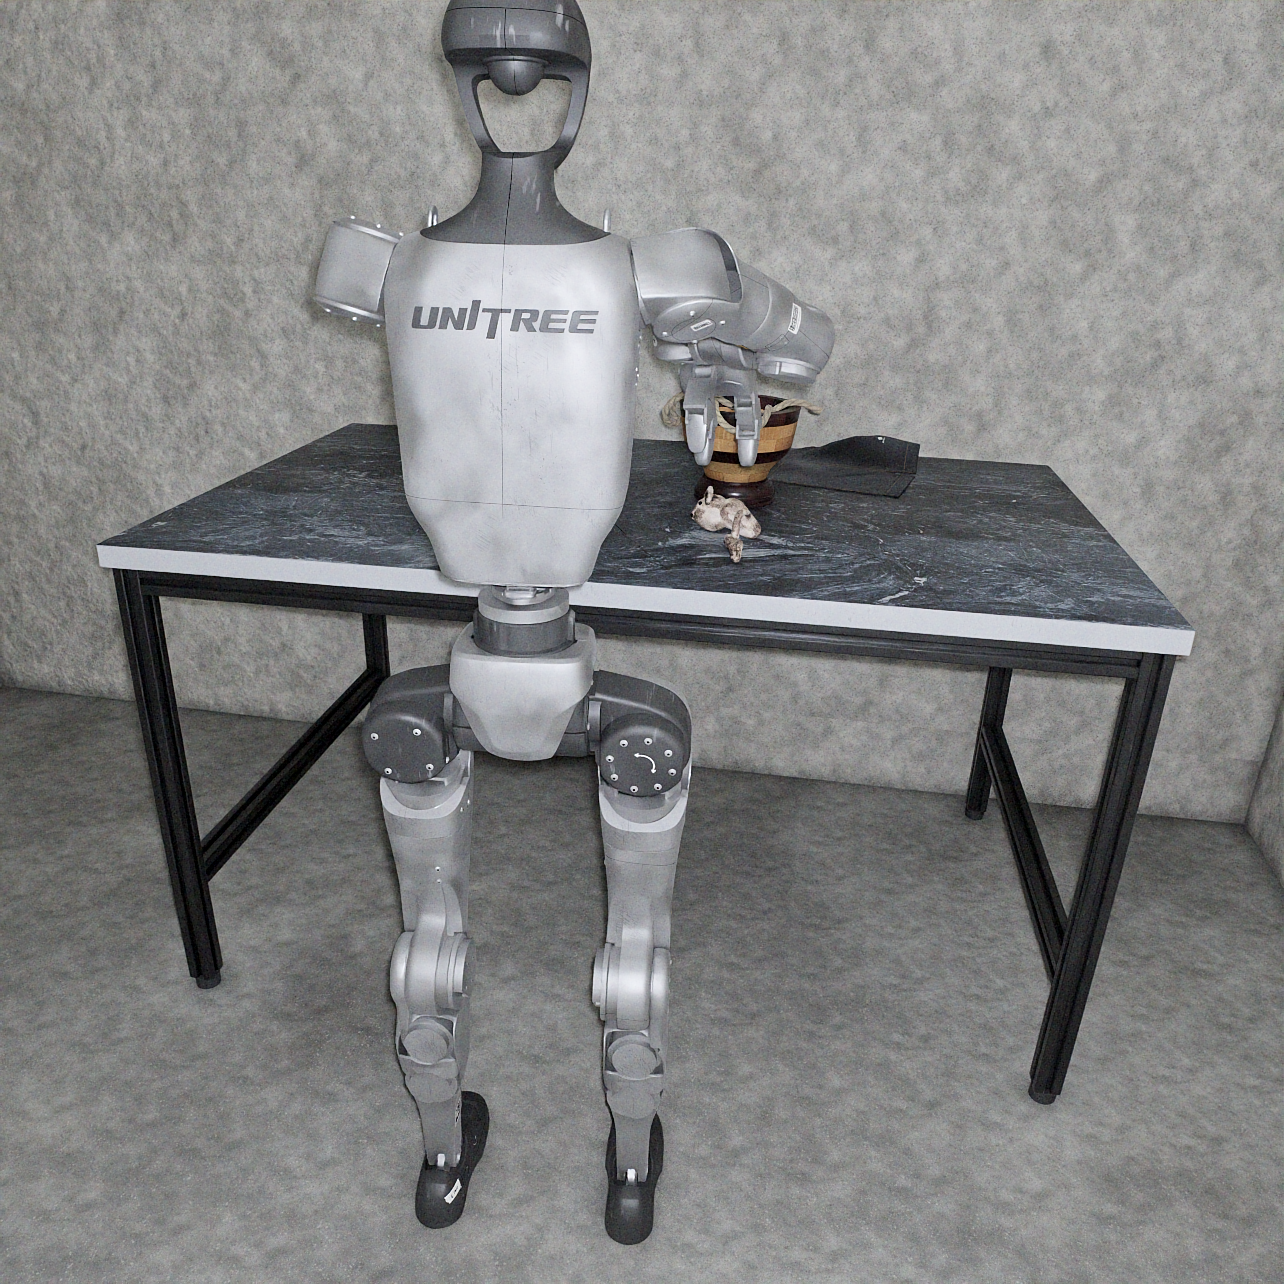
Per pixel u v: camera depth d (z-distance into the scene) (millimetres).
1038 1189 1306
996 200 1768
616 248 809
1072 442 1901
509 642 944
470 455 855
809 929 1791
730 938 1764
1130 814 1243
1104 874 1290
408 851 1093
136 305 2120
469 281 799
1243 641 1985
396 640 2319
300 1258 1192
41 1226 1208
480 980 1651
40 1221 1215
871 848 2024
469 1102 1392
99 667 2499
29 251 2114
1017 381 1877
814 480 1701
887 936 1777
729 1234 1242
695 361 1074
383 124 1897
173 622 2408
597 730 990
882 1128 1396
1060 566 1331
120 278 2103
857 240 1834
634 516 1486
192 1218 1233
